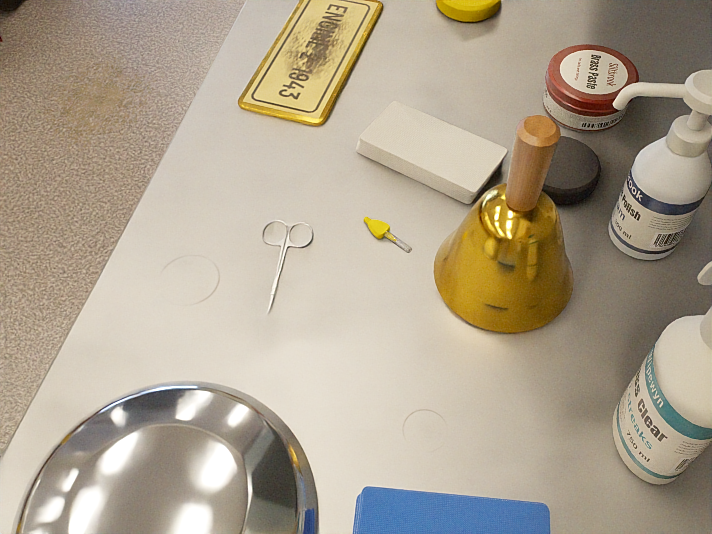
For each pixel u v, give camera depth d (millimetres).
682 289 722
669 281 727
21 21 2432
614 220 737
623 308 710
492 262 655
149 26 2407
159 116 2166
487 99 880
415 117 832
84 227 1933
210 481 584
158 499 575
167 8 2459
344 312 714
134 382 675
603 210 780
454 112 869
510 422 646
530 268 652
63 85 2251
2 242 1910
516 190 616
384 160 816
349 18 963
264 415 632
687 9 969
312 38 941
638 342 689
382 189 802
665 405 530
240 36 956
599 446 632
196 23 2411
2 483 624
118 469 591
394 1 992
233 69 919
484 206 654
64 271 1854
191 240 767
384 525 574
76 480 590
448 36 948
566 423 645
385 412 654
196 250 760
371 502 585
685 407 512
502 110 869
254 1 998
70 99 2213
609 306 712
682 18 959
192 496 576
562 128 850
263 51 938
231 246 762
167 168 826
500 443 635
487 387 666
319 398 662
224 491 580
